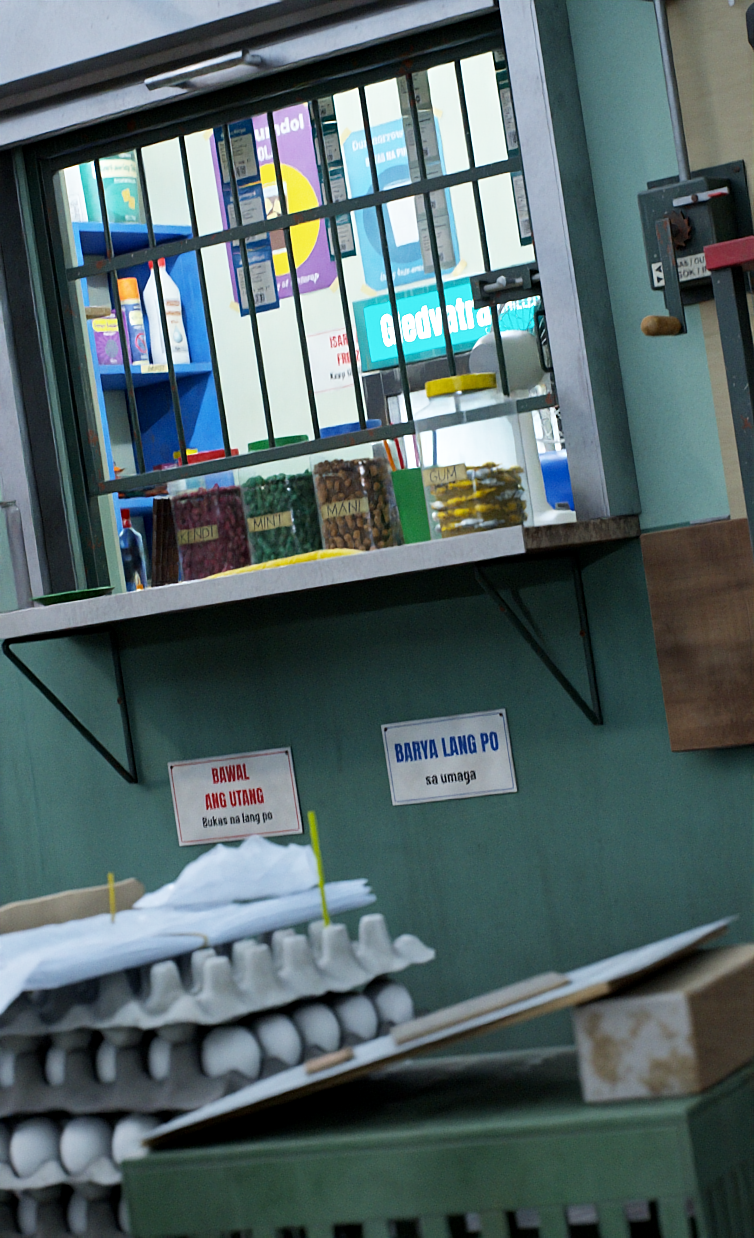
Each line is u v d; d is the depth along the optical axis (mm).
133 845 5051
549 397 4557
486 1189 1870
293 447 4820
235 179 4853
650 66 4412
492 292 4593
